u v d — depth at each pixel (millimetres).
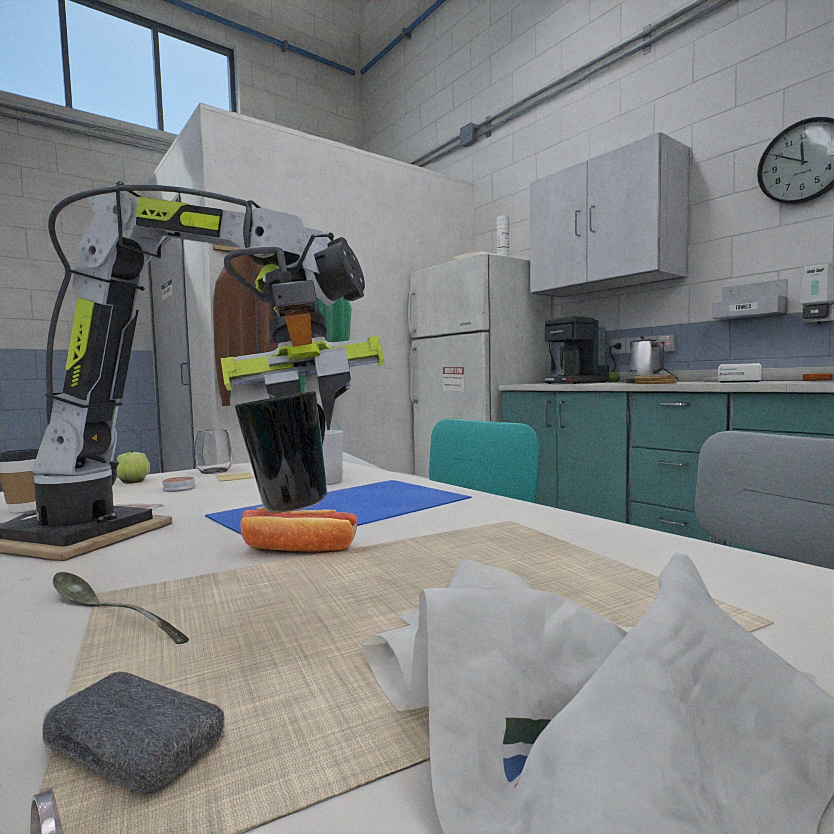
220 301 2735
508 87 3609
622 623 455
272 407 499
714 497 1098
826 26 2228
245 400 2943
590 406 2590
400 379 3603
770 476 1002
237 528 775
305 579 573
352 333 3351
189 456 3370
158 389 3957
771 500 999
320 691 366
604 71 3041
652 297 2904
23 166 3484
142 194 3926
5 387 3480
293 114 4627
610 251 2739
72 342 698
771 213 2431
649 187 2553
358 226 3341
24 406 3548
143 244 732
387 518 820
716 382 2358
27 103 3482
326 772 290
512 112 3596
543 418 2825
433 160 4240
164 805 270
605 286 3001
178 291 3316
